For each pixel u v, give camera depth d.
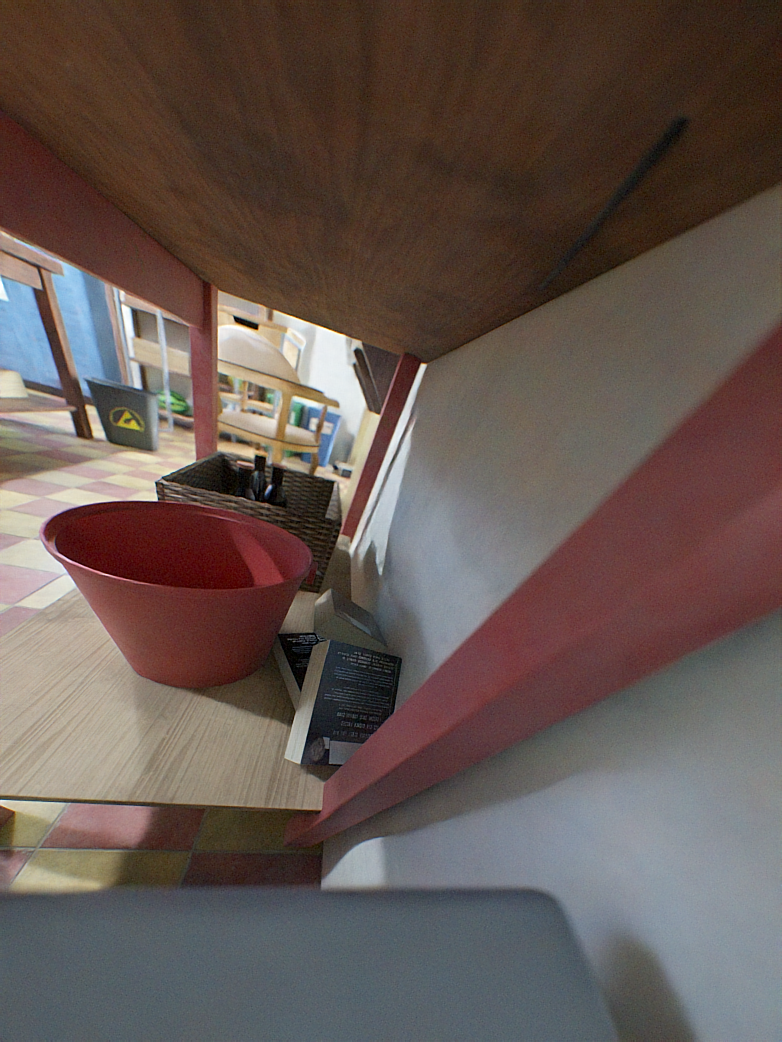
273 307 0.654
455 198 0.198
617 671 0.111
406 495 0.617
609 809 0.137
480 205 0.197
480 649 0.142
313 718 0.331
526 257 0.234
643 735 0.132
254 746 0.375
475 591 0.286
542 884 0.157
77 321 2.424
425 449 0.572
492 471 0.314
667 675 0.130
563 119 0.134
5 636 0.409
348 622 0.449
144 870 0.455
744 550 0.072
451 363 0.555
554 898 0.108
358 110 0.160
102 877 0.438
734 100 0.111
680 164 0.138
